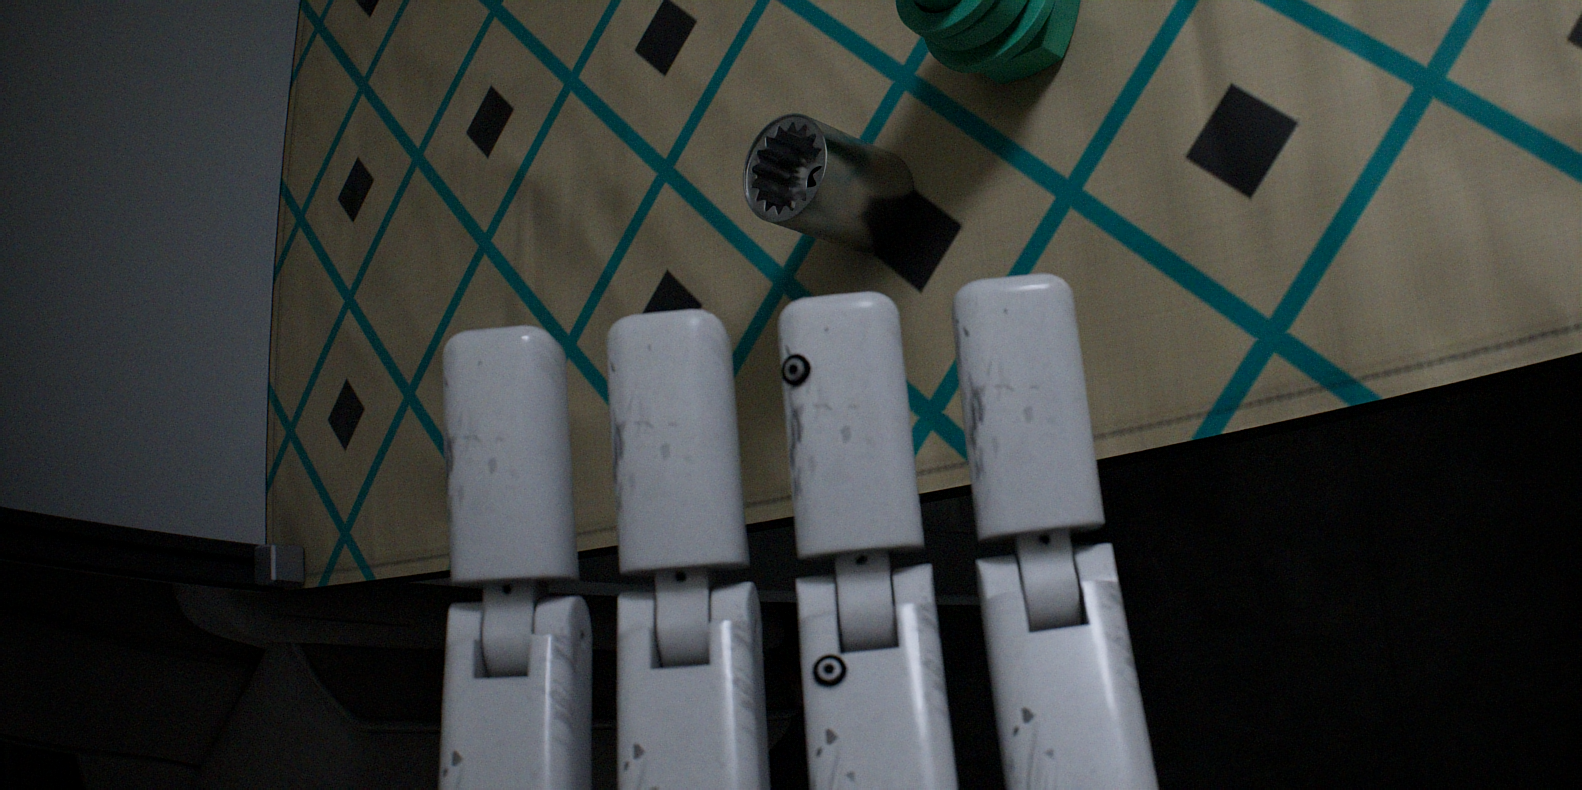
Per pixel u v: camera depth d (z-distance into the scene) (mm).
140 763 1151
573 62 527
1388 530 1033
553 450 151
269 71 653
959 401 392
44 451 498
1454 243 325
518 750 132
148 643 742
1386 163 339
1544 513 971
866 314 155
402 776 791
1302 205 349
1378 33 348
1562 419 980
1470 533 998
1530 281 313
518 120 538
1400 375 325
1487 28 332
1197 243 363
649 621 144
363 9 636
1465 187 327
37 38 536
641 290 475
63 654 688
